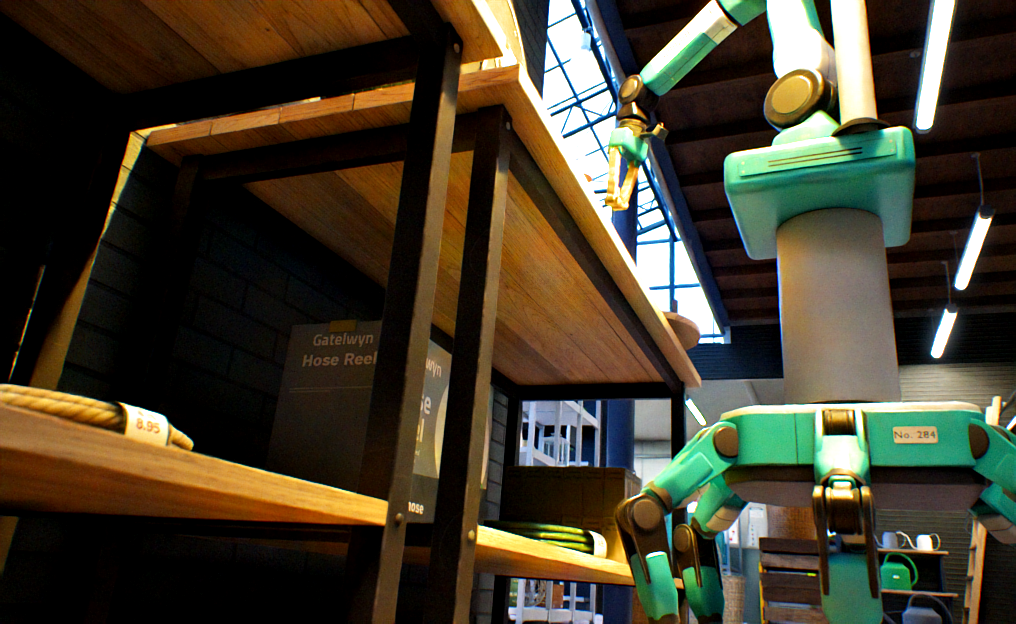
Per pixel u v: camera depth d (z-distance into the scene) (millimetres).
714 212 6340
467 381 946
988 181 5639
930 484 1031
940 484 1026
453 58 939
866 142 1184
